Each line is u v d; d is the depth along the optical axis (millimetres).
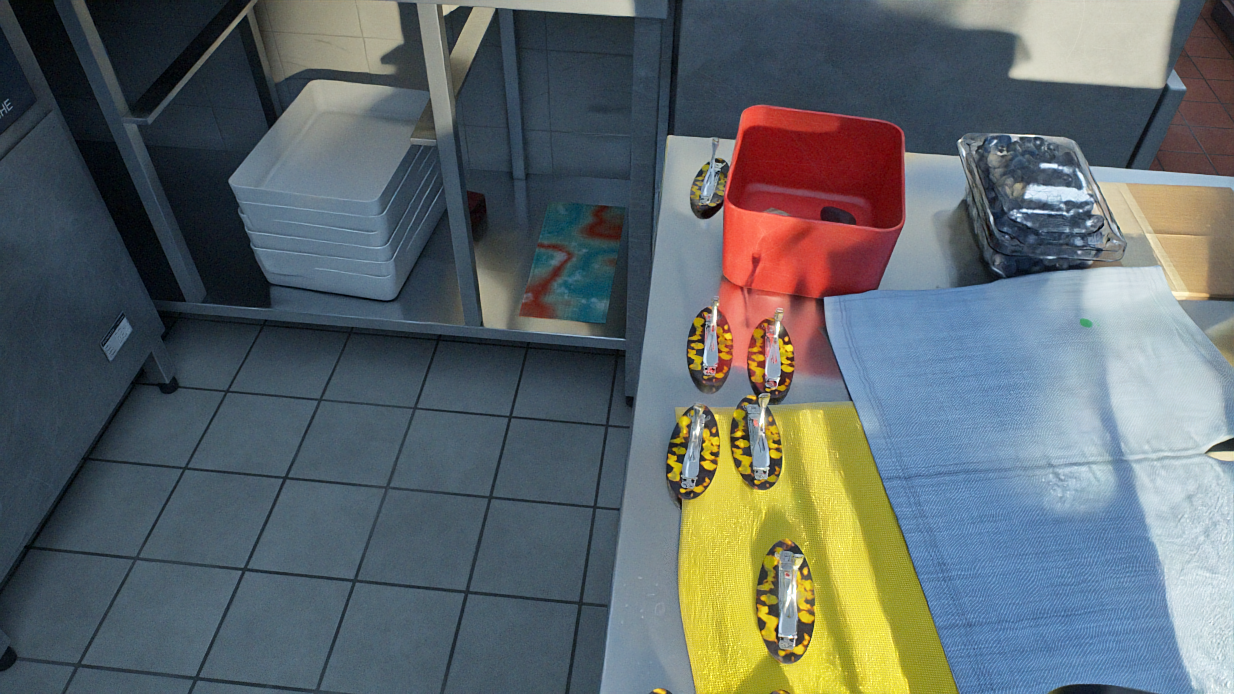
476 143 2113
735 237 766
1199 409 711
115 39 2009
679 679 556
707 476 657
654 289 805
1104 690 342
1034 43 1144
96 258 1566
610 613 586
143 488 1719
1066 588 601
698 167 939
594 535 1669
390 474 1755
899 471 666
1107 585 601
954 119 1229
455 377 1936
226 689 1452
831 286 783
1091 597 594
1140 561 615
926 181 931
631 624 581
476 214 1964
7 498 1401
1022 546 623
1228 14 3124
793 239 752
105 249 1588
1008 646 572
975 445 684
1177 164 2568
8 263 1362
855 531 632
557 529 1677
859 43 1166
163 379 1843
